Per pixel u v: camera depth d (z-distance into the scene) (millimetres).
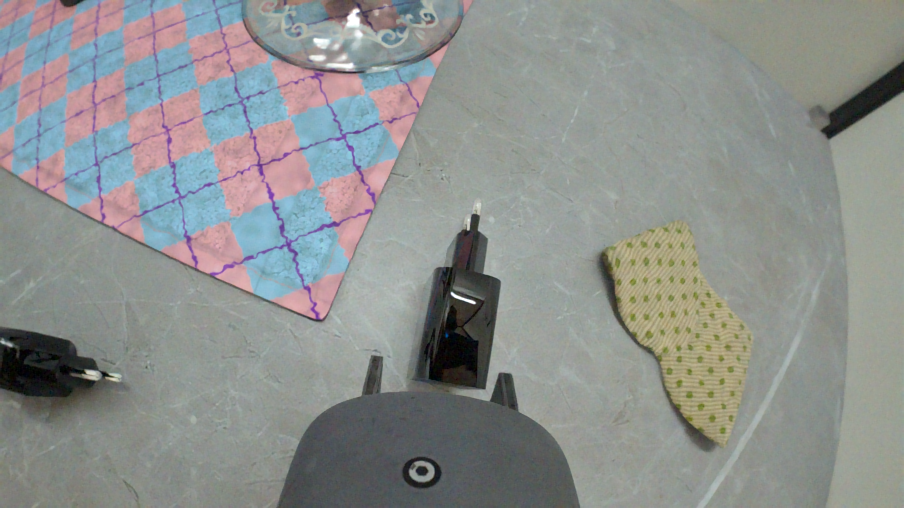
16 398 128
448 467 75
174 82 192
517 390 186
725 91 301
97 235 163
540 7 275
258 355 167
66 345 136
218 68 200
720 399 191
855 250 274
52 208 159
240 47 207
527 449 85
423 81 223
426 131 218
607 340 203
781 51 309
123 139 176
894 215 234
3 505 107
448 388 180
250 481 149
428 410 89
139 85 187
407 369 179
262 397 162
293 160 193
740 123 292
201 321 165
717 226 246
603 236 221
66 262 155
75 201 161
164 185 175
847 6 223
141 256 166
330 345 175
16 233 150
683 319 209
